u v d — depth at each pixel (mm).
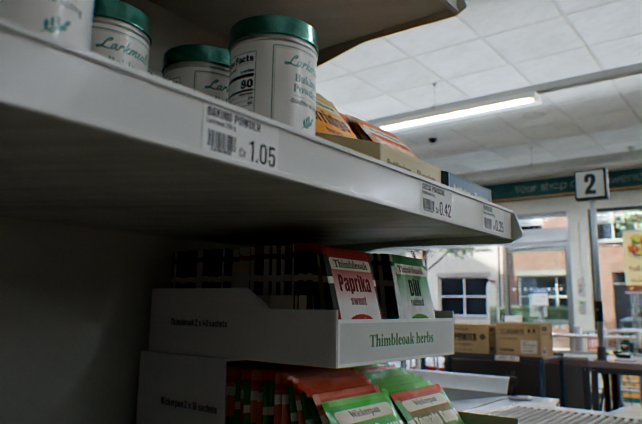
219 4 891
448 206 637
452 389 2115
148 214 662
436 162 8164
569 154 7619
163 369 759
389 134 889
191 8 904
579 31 4242
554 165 7040
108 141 365
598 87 5304
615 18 4038
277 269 712
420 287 810
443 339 803
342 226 735
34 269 717
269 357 666
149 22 530
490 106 4873
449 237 831
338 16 922
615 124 6352
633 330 6917
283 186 494
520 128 6577
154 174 456
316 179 457
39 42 290
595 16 4017
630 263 8082
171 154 394
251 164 398
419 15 914
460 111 4973
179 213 651
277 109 508
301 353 639
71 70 302
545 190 8894
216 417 688
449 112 5047
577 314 8365
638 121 6234
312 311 638
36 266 719
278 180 471
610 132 6642
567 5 3882
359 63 4883
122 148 381
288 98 513
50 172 454
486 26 4198
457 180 728
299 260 690
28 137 358
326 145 470
